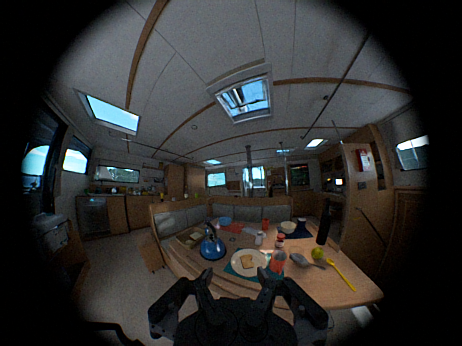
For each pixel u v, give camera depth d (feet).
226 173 12.040
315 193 4.751
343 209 1.468
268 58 0.496
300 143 3.840
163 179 7.231
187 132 3.428
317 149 3.945
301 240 0.987
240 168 11.075
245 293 0.338
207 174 13.633
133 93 0.680
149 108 1.419
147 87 0.768
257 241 1.326
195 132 3.540
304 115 1.727
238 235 1.843
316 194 4.571
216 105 2.061
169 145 4.370
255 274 0.576
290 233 1.378
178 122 2.591
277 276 0.463
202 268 0.748
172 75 0.776
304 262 0.474
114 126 1.197
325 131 1.935
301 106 1.427
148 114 1.626
